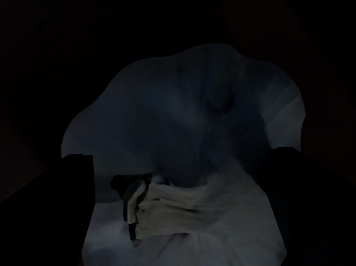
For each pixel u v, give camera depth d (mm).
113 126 158
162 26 201
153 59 166
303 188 122
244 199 152
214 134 154
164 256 155
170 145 152
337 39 197
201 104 156
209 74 159
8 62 204
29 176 201
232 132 155
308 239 119
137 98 157
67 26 203
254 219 155
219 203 146
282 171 139
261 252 158
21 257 95
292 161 141
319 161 195
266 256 159
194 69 161
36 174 201
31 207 117
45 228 109
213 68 160
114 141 156
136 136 155
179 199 133
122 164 155
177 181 132
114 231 157
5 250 98
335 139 195
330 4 198
